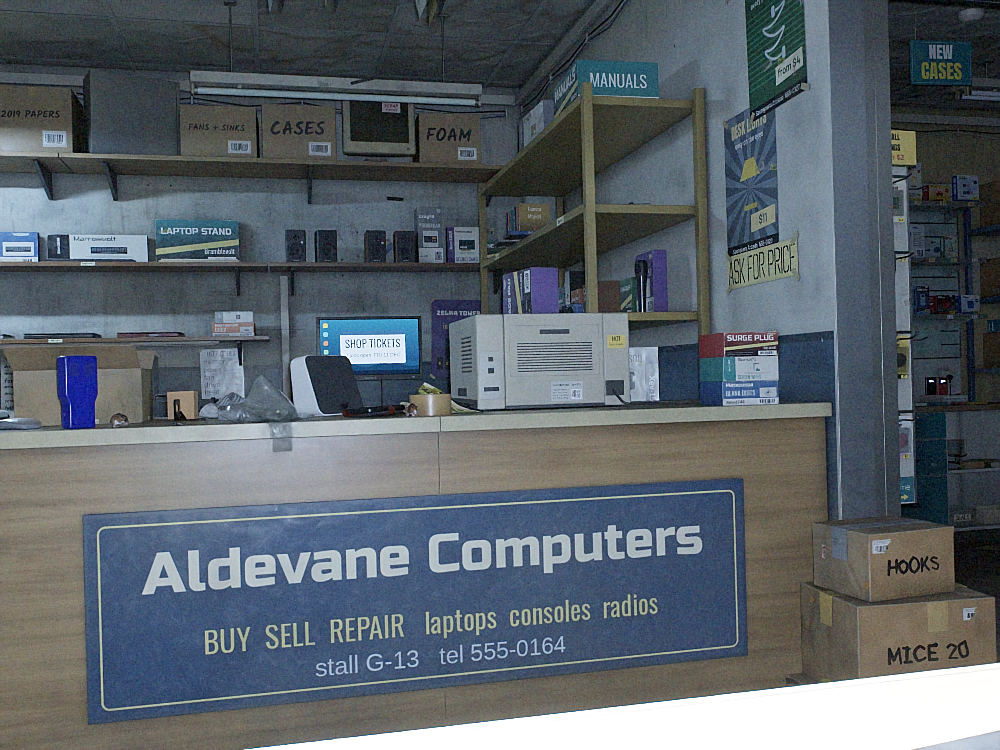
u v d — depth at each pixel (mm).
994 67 5061
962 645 2068
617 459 2256
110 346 2144
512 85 5151
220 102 4826
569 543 2218
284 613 2063
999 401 5935
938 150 5840
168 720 2013
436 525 2144
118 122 4435
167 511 2007
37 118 4318
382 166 4678
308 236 4933
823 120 2370
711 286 2997
